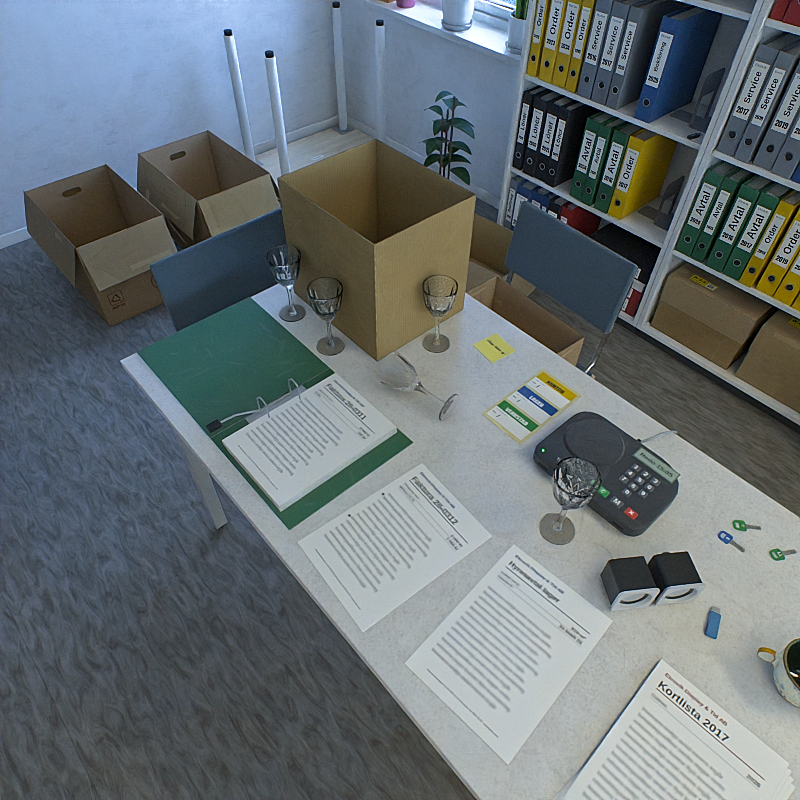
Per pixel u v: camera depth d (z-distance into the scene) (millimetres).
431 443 1308
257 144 3605
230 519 2020
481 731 941
